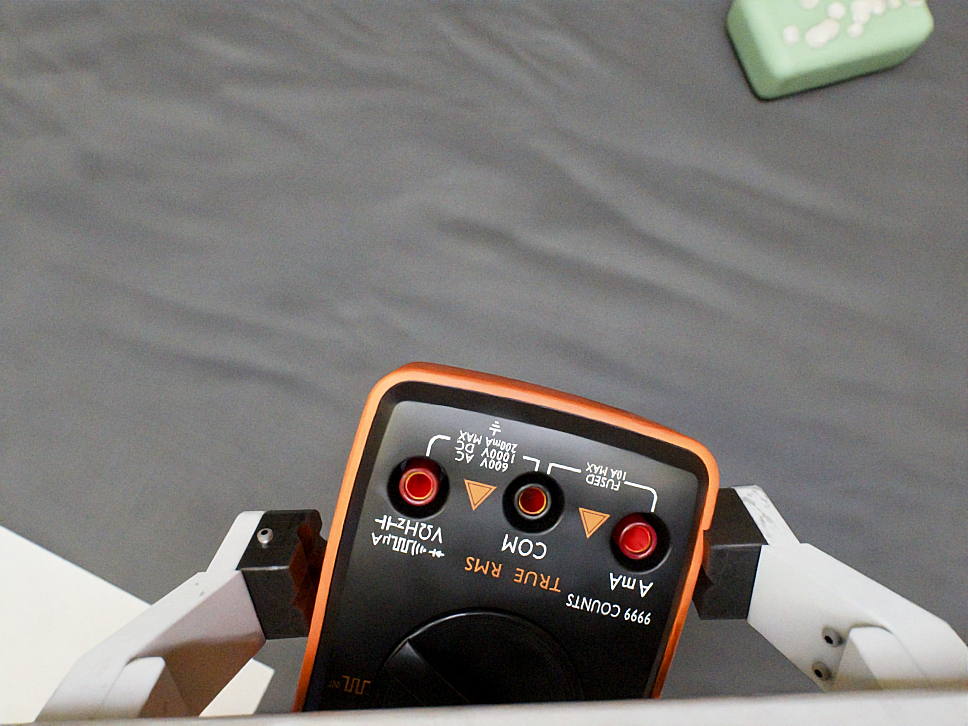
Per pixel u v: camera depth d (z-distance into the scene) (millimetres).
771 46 276
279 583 98
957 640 75
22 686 249
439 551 94
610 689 96
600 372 274
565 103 302
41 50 313
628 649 96
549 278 283
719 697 64
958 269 281
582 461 94
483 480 93
